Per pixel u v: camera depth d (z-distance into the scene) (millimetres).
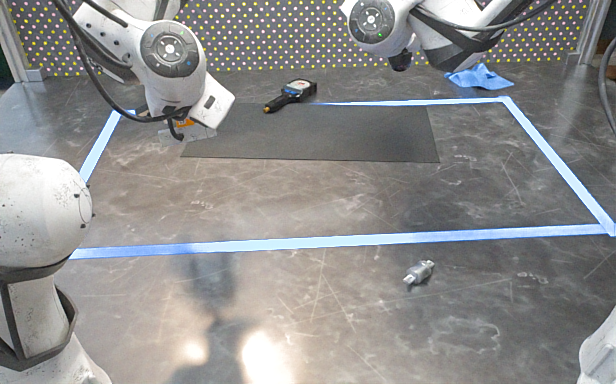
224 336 777
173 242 950
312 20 1520
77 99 1439
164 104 734
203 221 999
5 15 1424
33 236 451
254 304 827
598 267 890
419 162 1164
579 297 835
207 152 1201
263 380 715
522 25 1570
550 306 820
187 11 1481
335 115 1346
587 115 1342
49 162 473
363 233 967
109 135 1273
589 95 1438
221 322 798
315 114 1351
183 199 1057
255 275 880
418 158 1173
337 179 1112
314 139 1246
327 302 830
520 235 959
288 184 1098
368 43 749
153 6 659
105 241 953
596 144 1223
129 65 570
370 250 929
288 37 1546
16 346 511
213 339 772
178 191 1080
